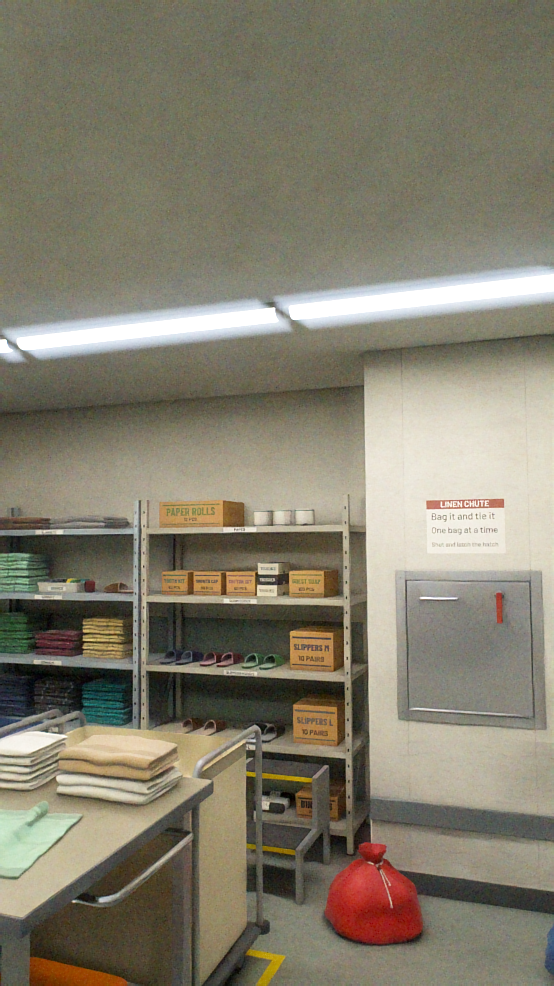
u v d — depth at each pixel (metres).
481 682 3.257
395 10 1.253
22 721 2.865
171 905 2.330
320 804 3.507
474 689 3.265
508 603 3.238
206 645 4.516
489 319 3.019
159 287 2.608
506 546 3.258
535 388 3.256
